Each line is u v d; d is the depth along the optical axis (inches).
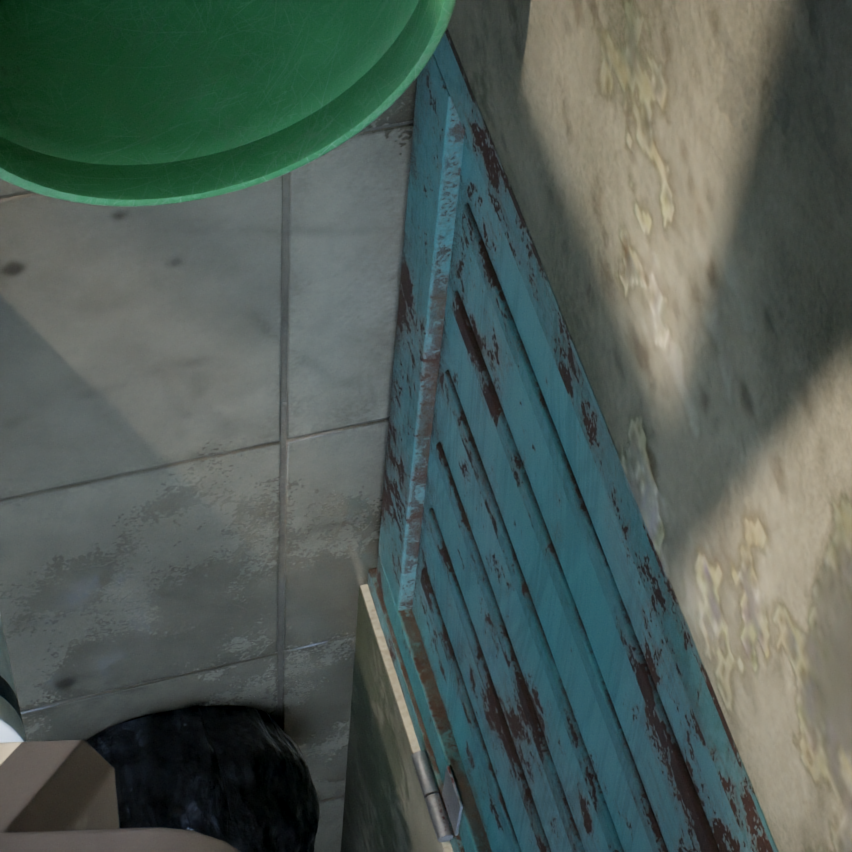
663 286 45.84
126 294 69.89
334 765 103.03
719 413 44.15
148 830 3.44
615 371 50.26
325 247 70.84
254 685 94.21
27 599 83.26
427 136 64.76
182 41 52.29
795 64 37.00
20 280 67.85
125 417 75.36
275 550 85.46
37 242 66.62
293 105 51.13
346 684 96.63
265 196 67.89
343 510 84.44
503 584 69.72
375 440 81.03
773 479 42.01
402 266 71.67
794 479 40.96
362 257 71.81
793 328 39.49
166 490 79.83
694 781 54.41
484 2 54.22
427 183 65.97
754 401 42.12
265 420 77.92
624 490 53.05
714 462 45.04
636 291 47.61
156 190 50.37
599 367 51.40
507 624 70.33
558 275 52.93
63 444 75.63
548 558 62.98
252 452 79.38
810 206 37.63
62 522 79.62
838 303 37.33
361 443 80.93
